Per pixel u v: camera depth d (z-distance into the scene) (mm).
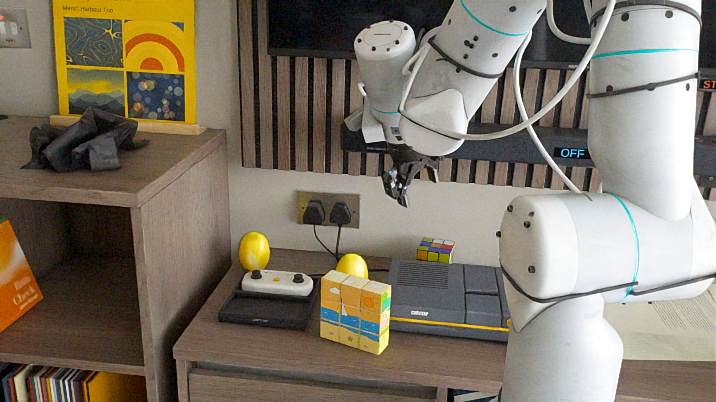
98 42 1407
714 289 1401
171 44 1388
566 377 686
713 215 1392
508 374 746
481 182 1403
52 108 1511
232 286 1362
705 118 1302
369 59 1003
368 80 1041
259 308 1254
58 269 1529
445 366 1114
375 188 1472
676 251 653
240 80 1406
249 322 1212
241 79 1397
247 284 1301
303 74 1376
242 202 1527
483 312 1171
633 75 649
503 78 1331
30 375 1241
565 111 1330
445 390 1134
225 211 1507
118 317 1335
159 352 1190
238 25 1367
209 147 1369
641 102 648
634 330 1246
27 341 1244
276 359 1122
